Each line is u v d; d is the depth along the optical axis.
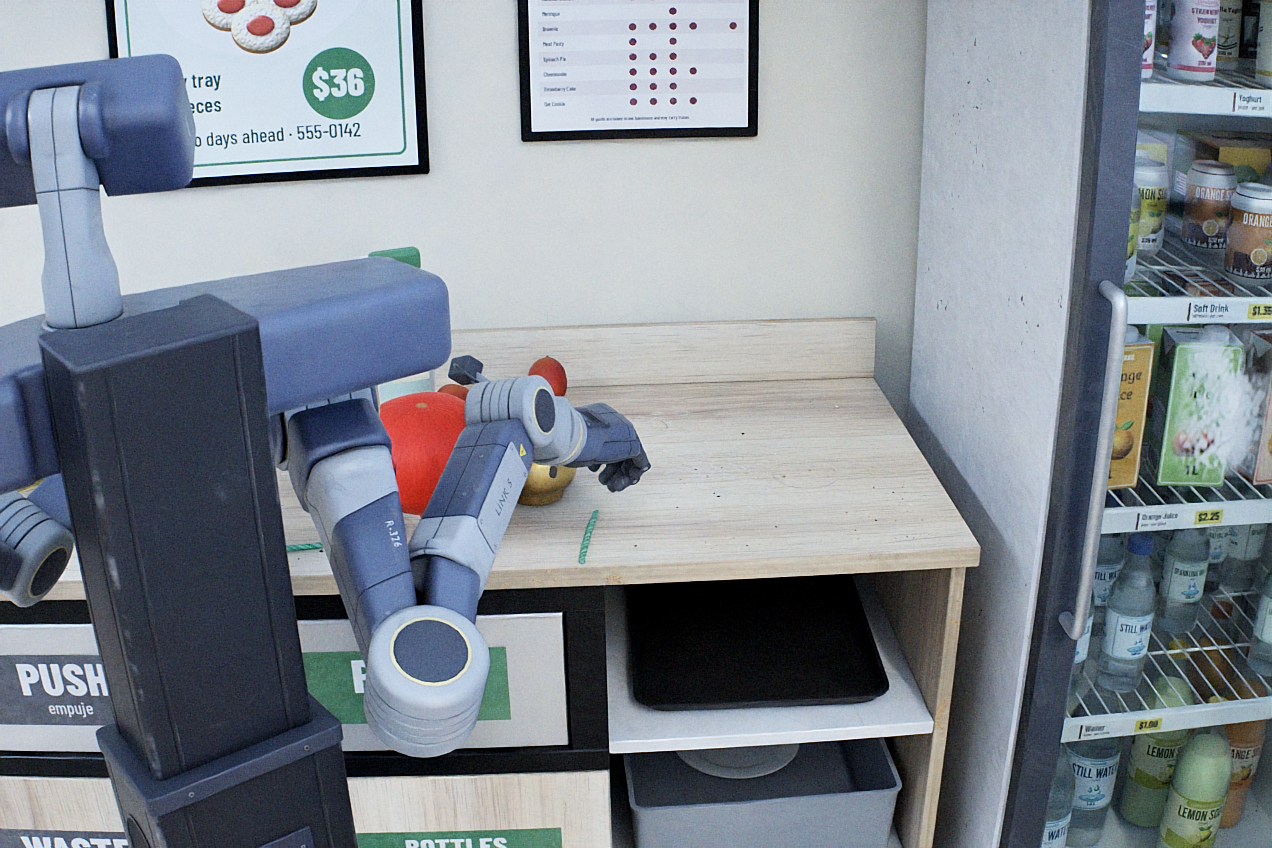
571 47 1.801
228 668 0.922
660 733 1.618
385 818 1.597
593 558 1.480
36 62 1.750
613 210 1.911
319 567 1.460
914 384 1.995
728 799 1.900
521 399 1.193
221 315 0.873
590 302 1.962
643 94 1.835
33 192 0.947
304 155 1.828
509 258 1.927
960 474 1.773
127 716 0.921
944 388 1.834
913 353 1.993
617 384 1.969
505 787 1.590
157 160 0.944
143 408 0.824
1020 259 1.495
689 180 1.903
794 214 1.934
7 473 0.850
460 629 1.009
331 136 1.821
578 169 1.884
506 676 1.535
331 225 1.886
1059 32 1.319
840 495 1.623
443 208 1.890
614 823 1.856
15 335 0.933
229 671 0.923
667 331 1.943
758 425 1.828
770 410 1.878
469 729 1.026
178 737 0.909
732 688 1.702
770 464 1.709
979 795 1.708
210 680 0.914
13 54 1.742
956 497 1.795
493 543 1.118
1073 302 1.347
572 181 1.890
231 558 0.899
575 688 1.542
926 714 1.644
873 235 1.955
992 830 1.650
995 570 1.633
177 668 0.894
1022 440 1.518
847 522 1.556
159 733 0.897
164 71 0.920
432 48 1.800
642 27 1.798
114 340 0.830
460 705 0.976
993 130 1.560
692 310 1.979
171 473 0.851
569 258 1.934
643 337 1.944
